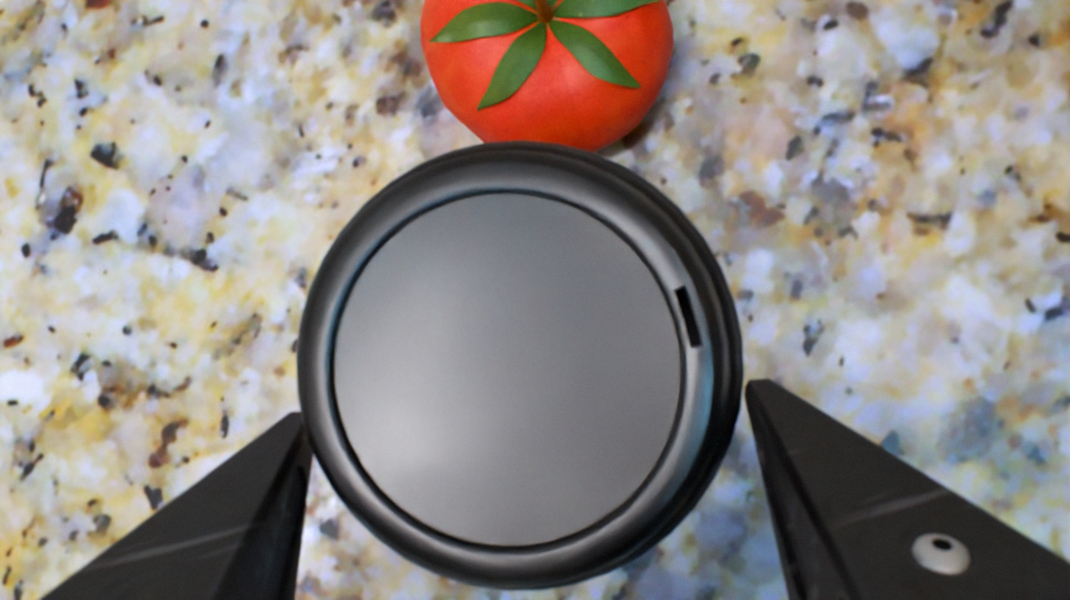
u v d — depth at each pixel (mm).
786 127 208
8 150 234
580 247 107
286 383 223
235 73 226
